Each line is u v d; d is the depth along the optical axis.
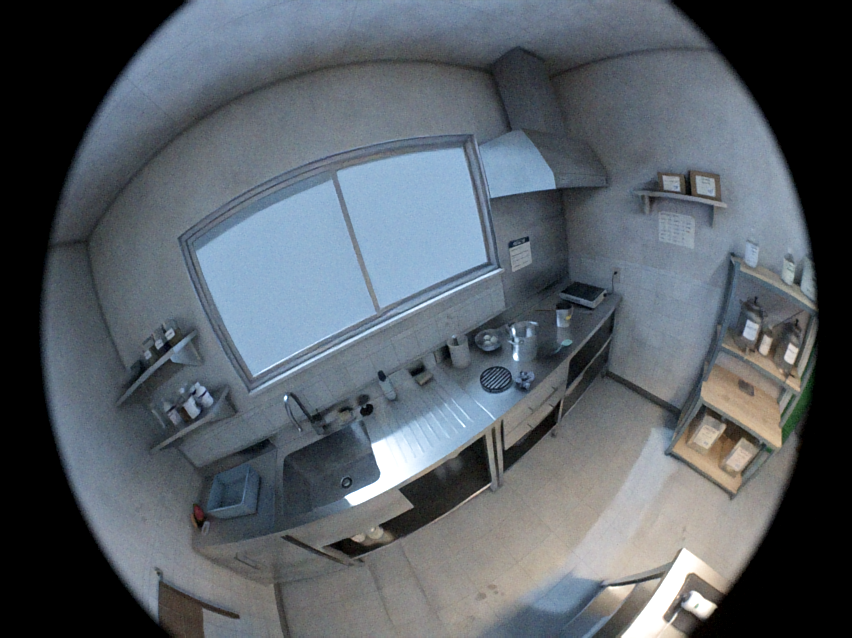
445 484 1.328
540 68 0.752
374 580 0.895
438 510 1.171
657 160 0.674
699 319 0.774
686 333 0.906
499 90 0.974
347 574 0.931
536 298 1.722
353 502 0.742
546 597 0.568
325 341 1.136
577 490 1.095
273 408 1.038
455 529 1.168
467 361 1.322
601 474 1.098
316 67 0.569
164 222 0.481
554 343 1.259
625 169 0.935
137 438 0.382
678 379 1.024
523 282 1.612
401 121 0.902
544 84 0.805
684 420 0.816
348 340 1.158
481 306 1.492
